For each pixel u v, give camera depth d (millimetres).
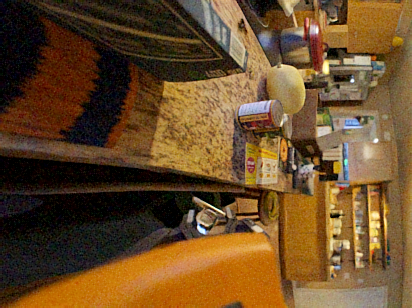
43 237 316
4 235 318
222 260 58
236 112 352
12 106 124
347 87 2876
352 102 3767
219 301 55
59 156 138
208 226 183
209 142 273
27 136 127
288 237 2640
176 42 133
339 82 2804
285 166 727
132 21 124
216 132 292
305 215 2710
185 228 147
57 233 315
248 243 71
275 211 1264
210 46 137
